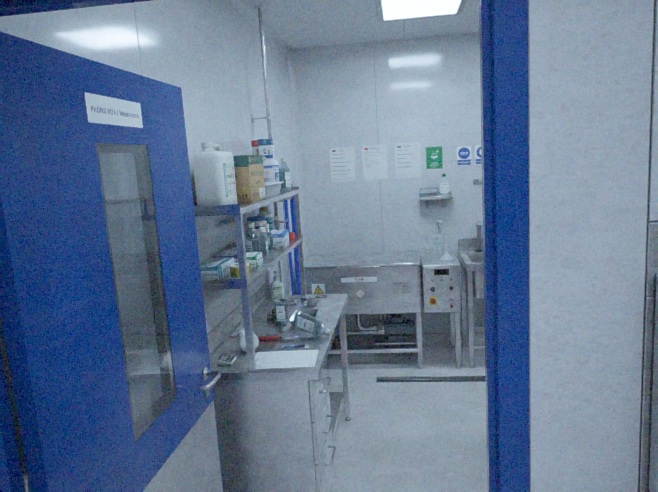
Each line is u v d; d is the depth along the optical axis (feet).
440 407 12.572
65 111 4.247
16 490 3.787
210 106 9.129
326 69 15.823
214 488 7.070
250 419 7.863
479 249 15.811
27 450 3.835
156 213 5.743
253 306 11.007
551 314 2.866
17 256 3.654
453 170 15.867
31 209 3.811
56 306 4.039
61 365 4.069
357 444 11.175
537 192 2.769
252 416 7.851
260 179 8.794
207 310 8.607
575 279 2.819
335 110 15.991
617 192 2.721
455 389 13.477
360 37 14.777
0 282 3.634
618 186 2.716
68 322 4.174
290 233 11.279
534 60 2.664
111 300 4.796
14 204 3.646
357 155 16.136
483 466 10.116
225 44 10.067
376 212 16.355
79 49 5.426
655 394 2.814
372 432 11.624
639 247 2.753
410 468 10.200
